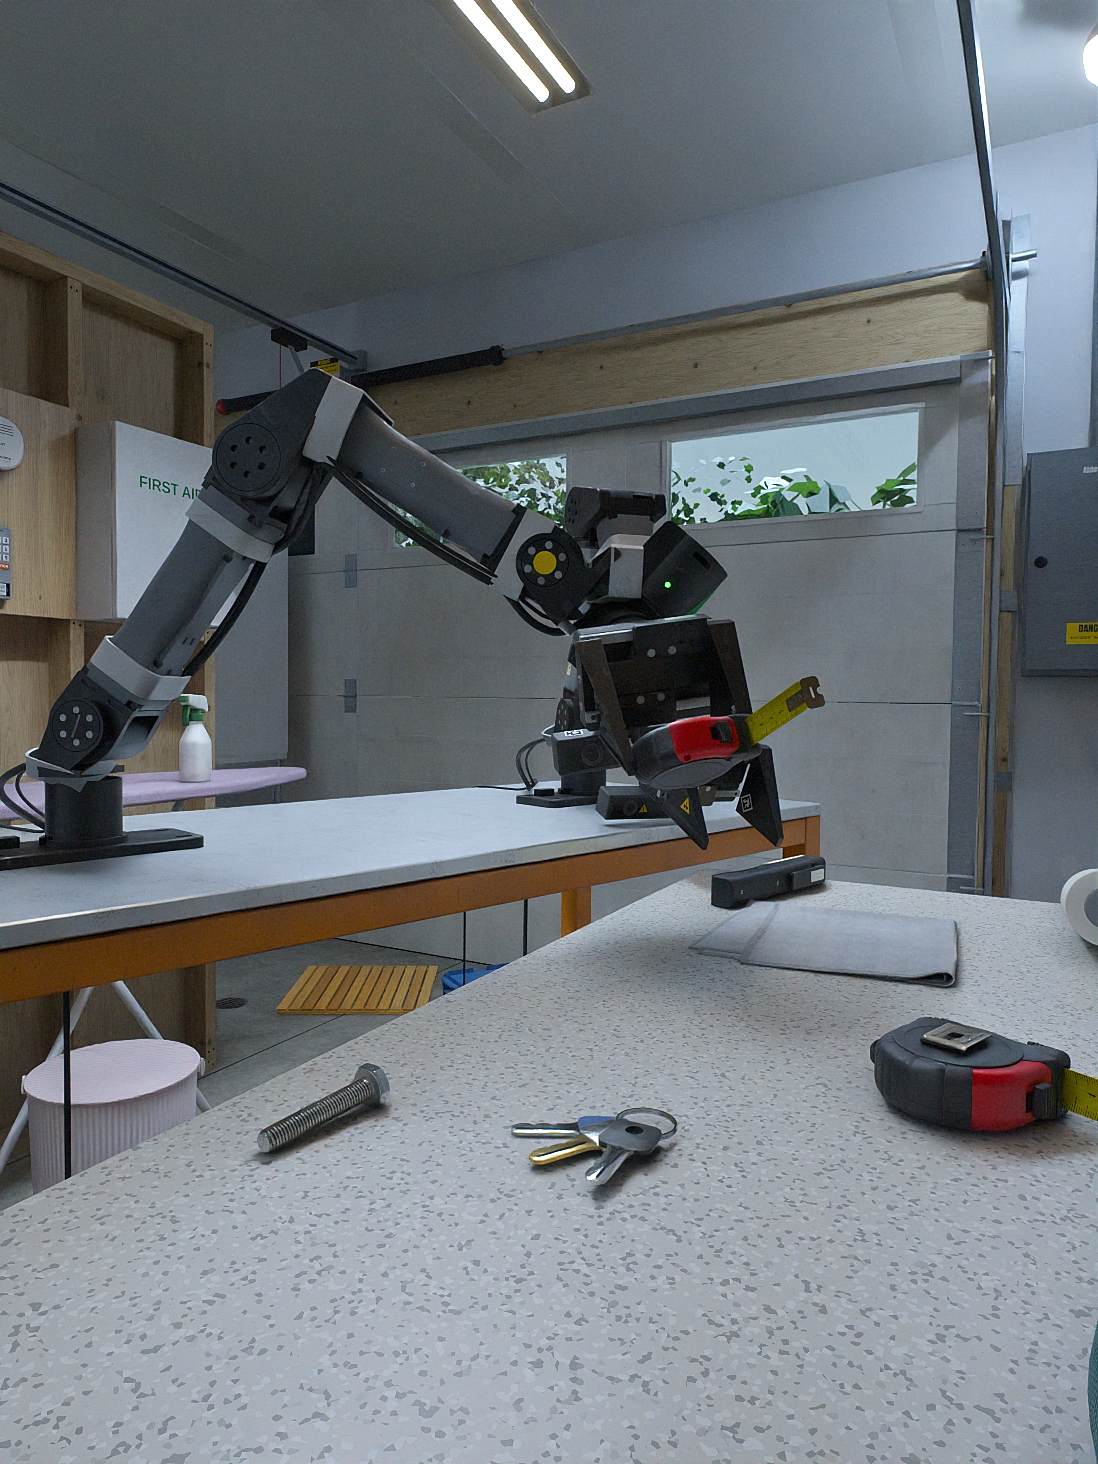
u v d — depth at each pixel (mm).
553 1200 340
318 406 736
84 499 2237
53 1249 307
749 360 3210
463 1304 282
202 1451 227
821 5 2260
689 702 679
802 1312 280
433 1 1769
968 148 2843
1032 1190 351
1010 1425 237
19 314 2213
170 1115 1784
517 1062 467
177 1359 258
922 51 2416
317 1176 355
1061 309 2767
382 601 3918
